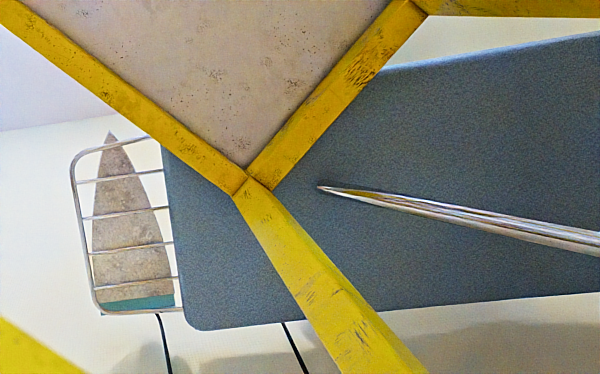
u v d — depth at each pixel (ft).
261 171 2.239
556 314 2.696
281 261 1.668
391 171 2.473
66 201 5.236
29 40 2.119
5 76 8.855
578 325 2.611
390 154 2.454
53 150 7.278
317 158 2.463
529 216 2.516
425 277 2.597
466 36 6.674
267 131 2.310
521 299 2.830
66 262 3.966
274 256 1.718
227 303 2.647
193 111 2.292
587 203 2.498
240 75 2.253
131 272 2.654
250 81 2.259
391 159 2.460
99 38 2.222
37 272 3.888
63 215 4.889
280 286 2.621
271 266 2.596
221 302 2.646
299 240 1.655
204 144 2.216
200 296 2.640
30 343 0.375
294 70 2.246
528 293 2.607
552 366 2.393
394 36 2.102
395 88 2.382
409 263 2.581
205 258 2.590
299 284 1.524
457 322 2.718
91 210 4.897
